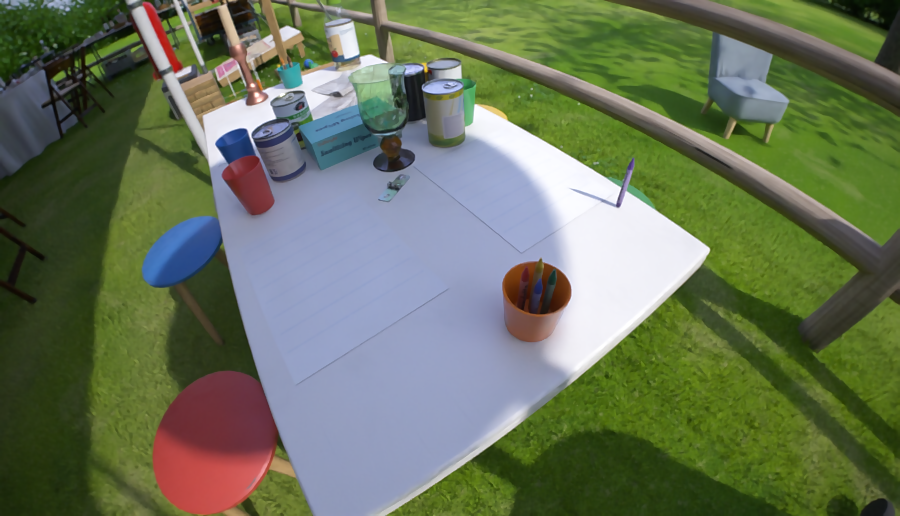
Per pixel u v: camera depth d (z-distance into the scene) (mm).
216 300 1149
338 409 351
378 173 621
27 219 1727
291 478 769
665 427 789
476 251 483
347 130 623
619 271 445
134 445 807
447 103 589
